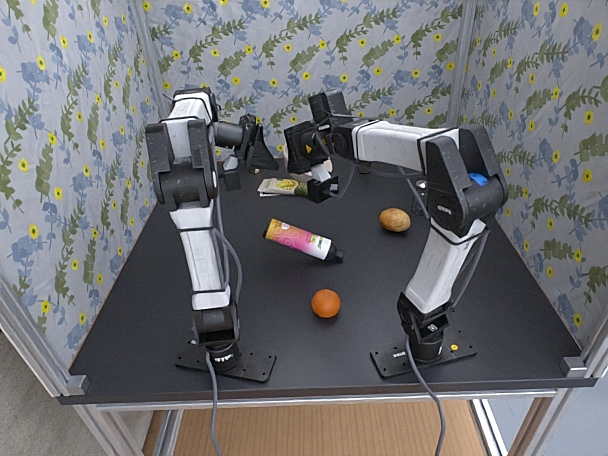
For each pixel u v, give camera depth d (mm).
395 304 937
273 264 1076
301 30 1300
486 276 989
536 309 899
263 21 1285
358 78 1387
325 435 1463
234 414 1549
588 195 767
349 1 1252
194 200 672
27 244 751
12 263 712
